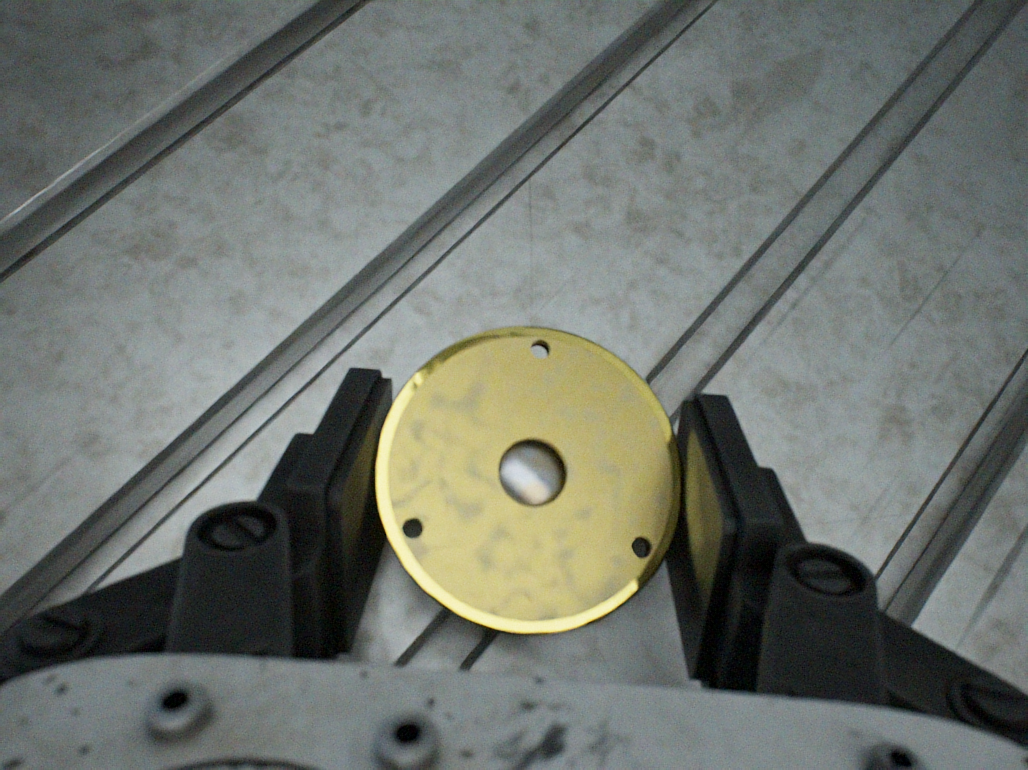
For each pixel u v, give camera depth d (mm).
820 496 166
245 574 92
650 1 205
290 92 185
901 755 63
